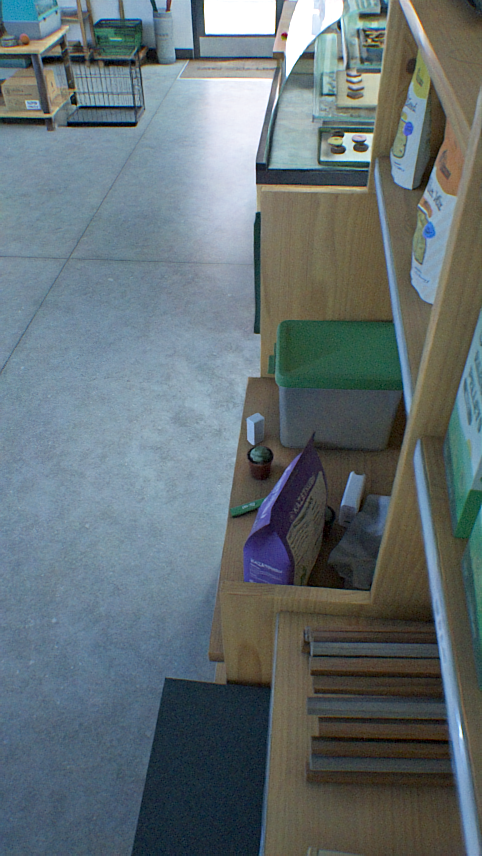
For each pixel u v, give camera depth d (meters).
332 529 1.191
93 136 5.188
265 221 1.258
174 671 1.882
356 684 0.680
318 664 0.692
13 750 1.728
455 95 0.562
